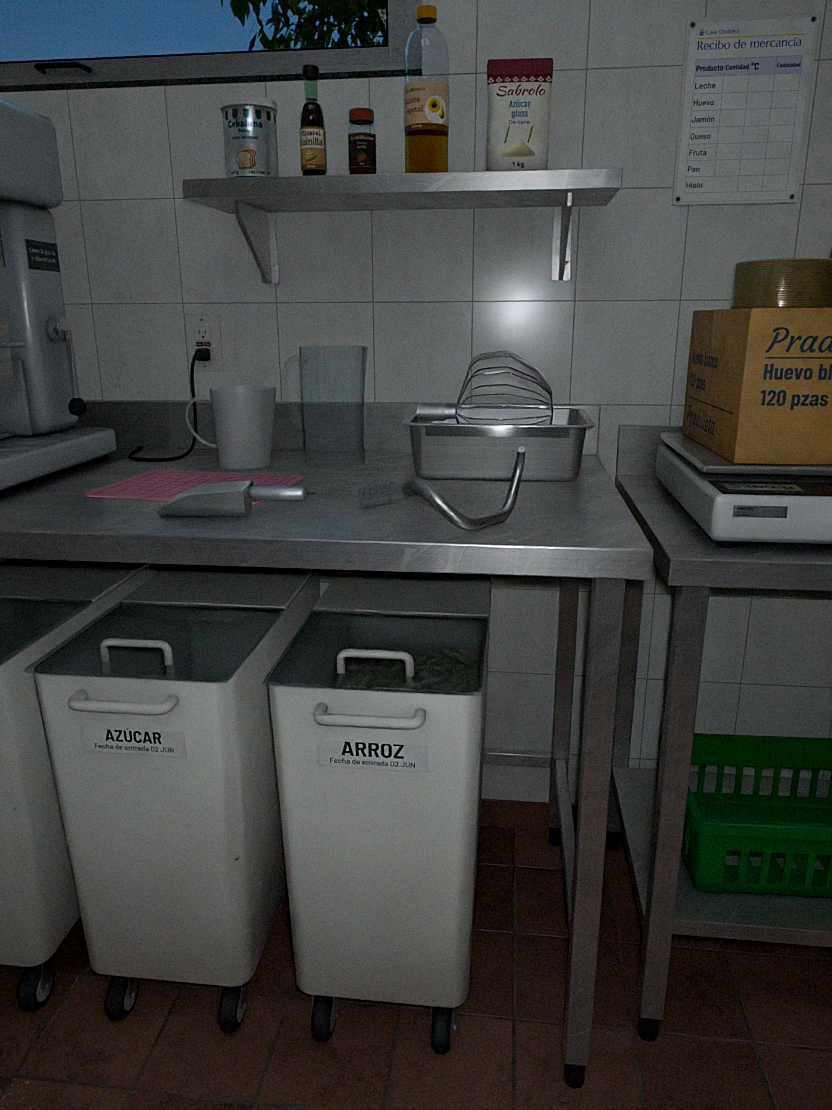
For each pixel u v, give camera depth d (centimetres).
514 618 174.2
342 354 162.3
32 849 128.8
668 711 115.7
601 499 121.2
